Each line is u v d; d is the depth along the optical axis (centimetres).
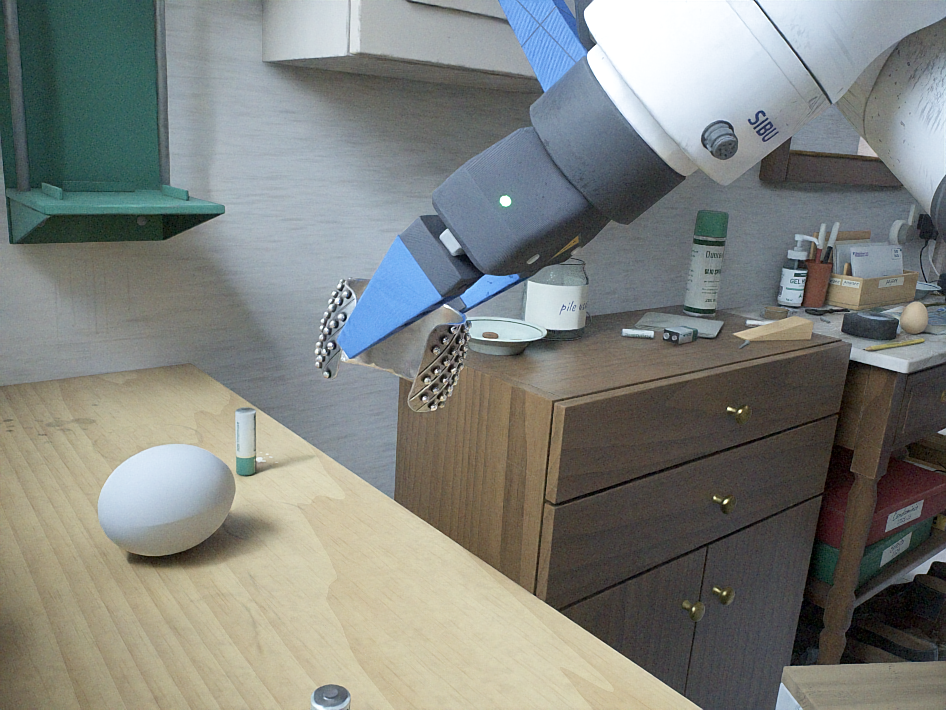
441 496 97.1
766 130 28.0
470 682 37.6
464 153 100.9
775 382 104.4
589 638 41.6
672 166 30.1
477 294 39.6
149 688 35.8
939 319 144.8
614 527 89.3
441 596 44.5
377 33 68.6
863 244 161.5
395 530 51.6
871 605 190.1
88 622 40.2
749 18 25.6
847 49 26.4
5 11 64.4
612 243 122.7
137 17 73.2
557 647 40.7
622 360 97.1
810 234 159.6
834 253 155.5
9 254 71.7
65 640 38.7
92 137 73.3
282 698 35.7
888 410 120.6
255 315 88.2
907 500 142.5
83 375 78.3
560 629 42.2
